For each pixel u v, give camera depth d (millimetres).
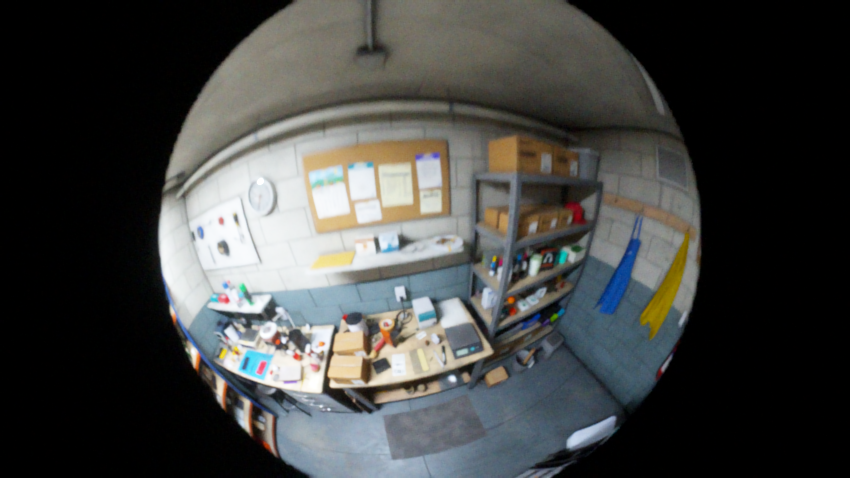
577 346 1171
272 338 815
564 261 1116
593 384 735
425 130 868
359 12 143
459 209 1102
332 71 394
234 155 536
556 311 1382
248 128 491
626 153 613
